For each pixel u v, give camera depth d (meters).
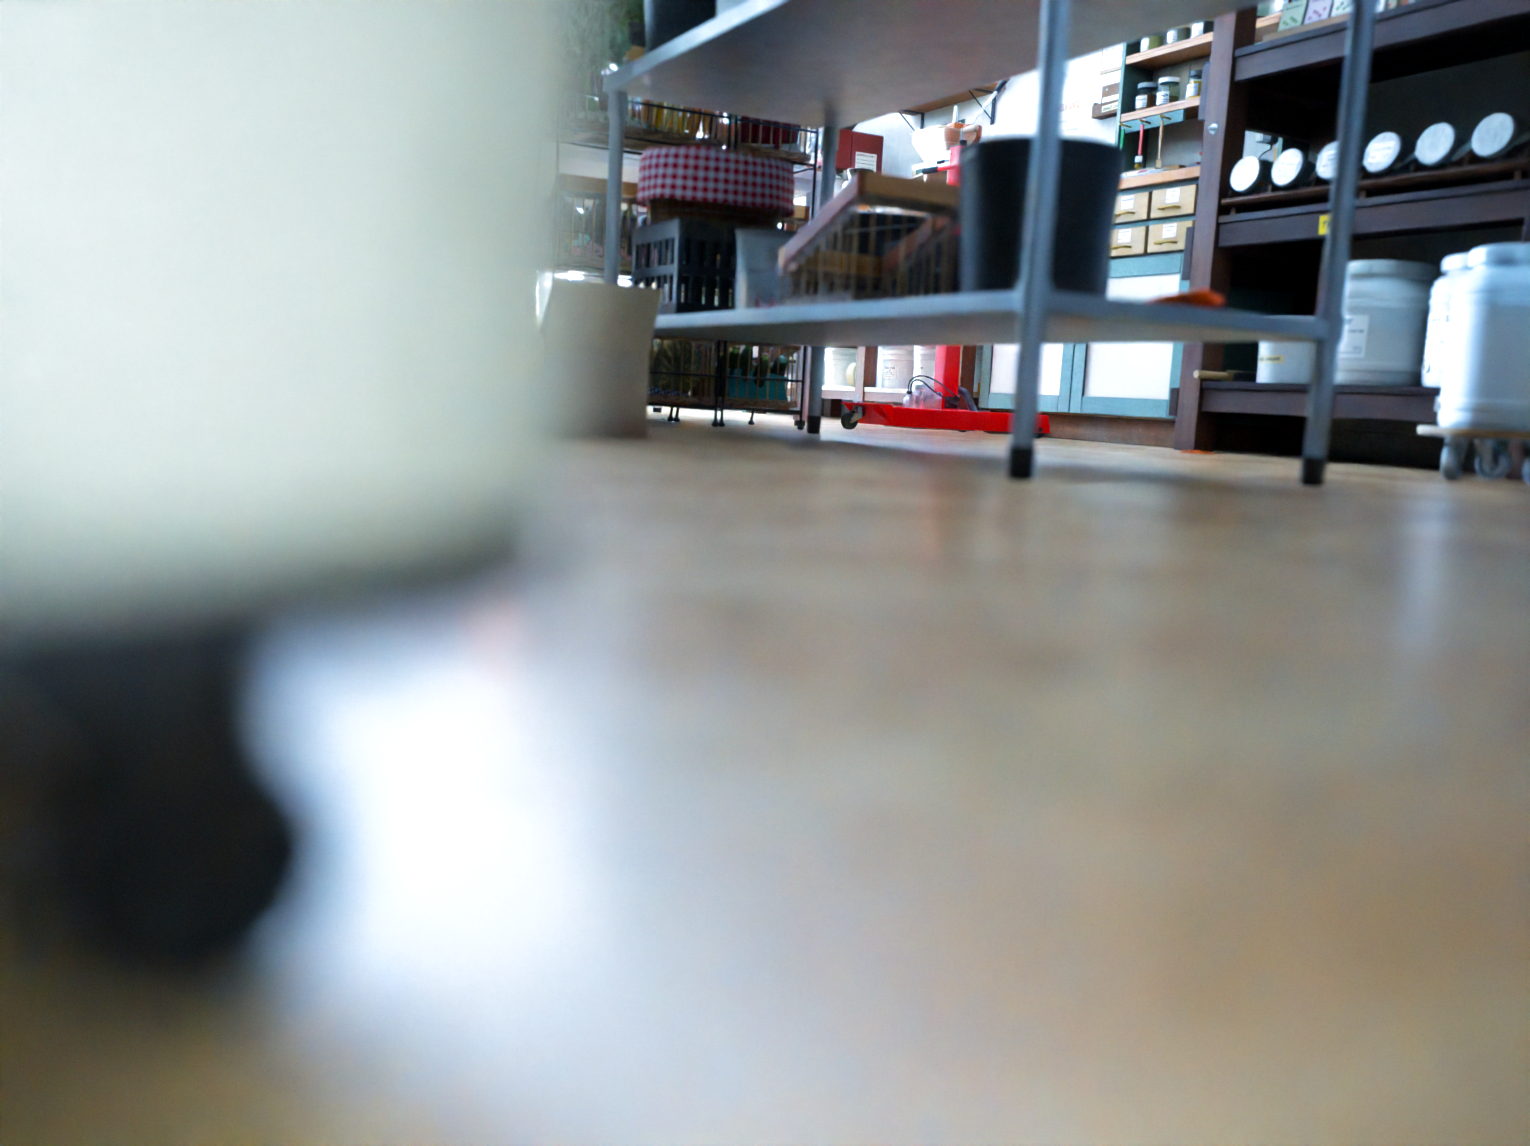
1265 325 2.101
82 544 0.148
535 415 0.218
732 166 3.176
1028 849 0.321
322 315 0.166
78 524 0.147
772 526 1.068
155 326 0.149
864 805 0.349
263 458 0.163
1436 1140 0.200
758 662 0.527
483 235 0.193
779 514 1.178
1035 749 0.416
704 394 4.051
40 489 0.144
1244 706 0.494
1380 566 1.013
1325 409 2.192
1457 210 3.245
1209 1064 0.219
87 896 0.196
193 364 0.154
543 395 0.221
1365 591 0.855
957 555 0.934
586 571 0.755
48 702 0.149
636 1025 0.222
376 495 0.179
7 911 0.254
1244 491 1.957
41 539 0.145
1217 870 0.314
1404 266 3.472
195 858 0.203
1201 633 0.655
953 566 0.870
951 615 0.669
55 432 0.144
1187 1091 0.210
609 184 3.344
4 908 0.255
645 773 0.367
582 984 0.236
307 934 0.226
